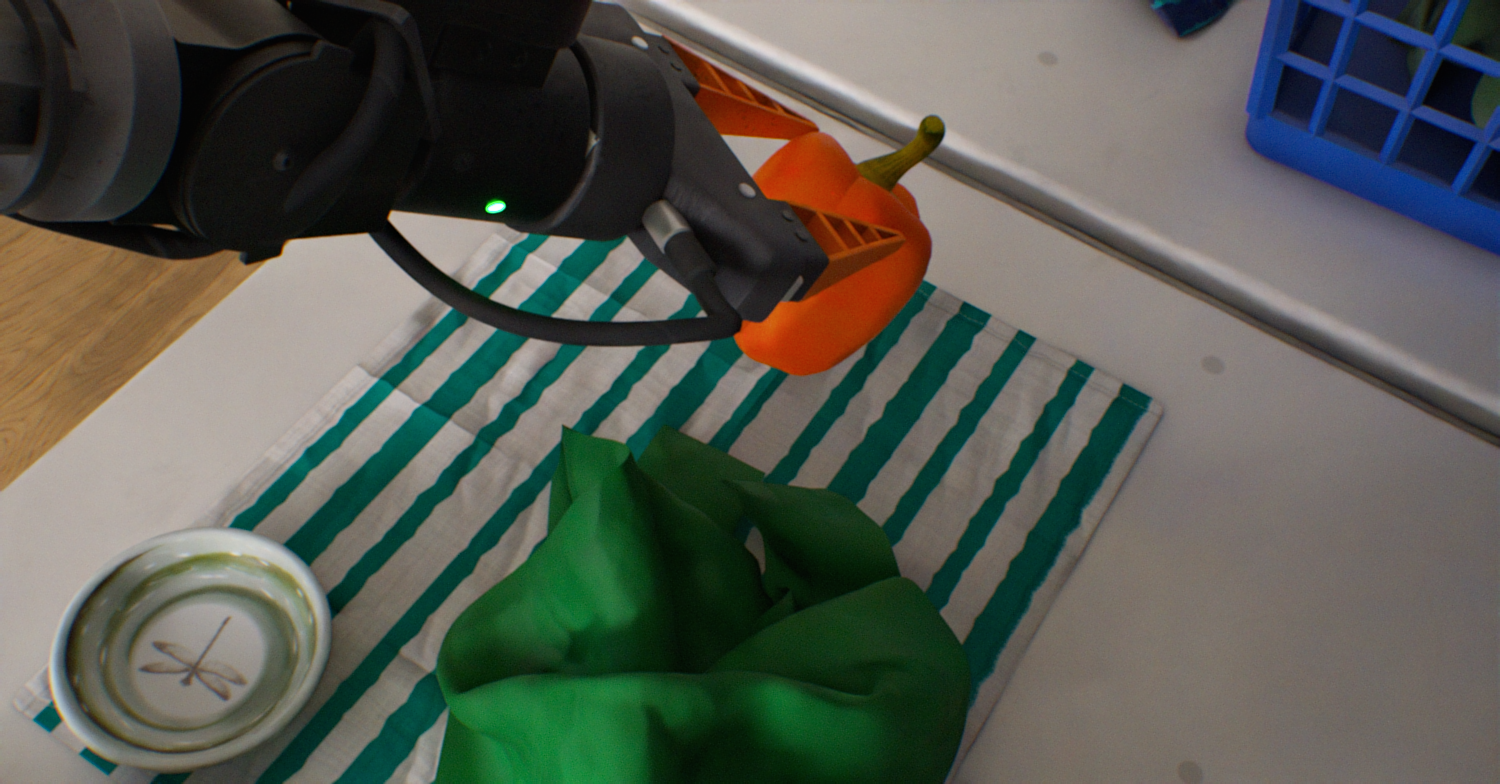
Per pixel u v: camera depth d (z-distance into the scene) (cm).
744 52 81.3
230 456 62.8
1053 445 66.3
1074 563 62.8
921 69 80.2
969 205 74.6
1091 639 61.0
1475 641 62.4
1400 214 76.5
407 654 58.1
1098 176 76.5
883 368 68.0
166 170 33.8
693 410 65.8
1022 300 71.3
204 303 191.3
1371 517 65.6
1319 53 82.6
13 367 183.3
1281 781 58.0
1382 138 79.0
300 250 69.5
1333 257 74.5
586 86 43.7
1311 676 60.8
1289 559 64.0
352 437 63.6
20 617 57.8
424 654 58.1
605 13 50.8
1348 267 74.2
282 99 34.2
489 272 69.5
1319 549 64.4
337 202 38.1
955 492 64.4
